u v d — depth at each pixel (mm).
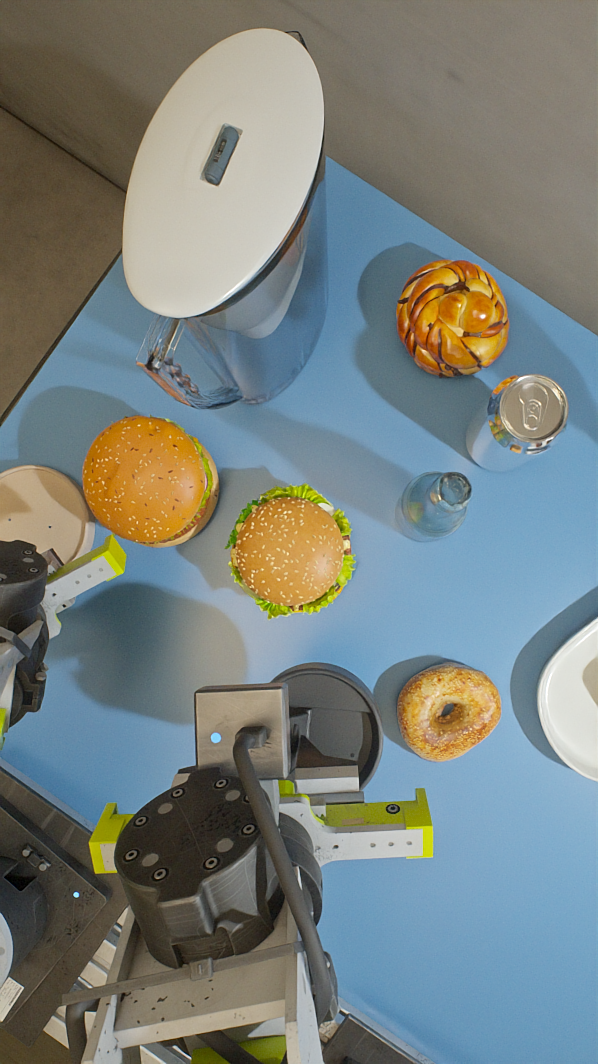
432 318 578
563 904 619
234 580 575
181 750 627
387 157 711
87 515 618
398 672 628
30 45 1036
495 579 630
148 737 628
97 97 1057
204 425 637
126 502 549
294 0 584
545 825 622
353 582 631
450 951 619
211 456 636
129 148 1173
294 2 587
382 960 619
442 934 620
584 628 600
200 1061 257
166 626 631
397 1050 571
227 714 302
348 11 556
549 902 620
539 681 604
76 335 641
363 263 641
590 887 620
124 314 641
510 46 487
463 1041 616
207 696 303
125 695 630
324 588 569
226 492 635
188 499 557
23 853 558
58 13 882
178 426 575
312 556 558
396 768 625
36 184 1420
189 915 222
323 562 561
